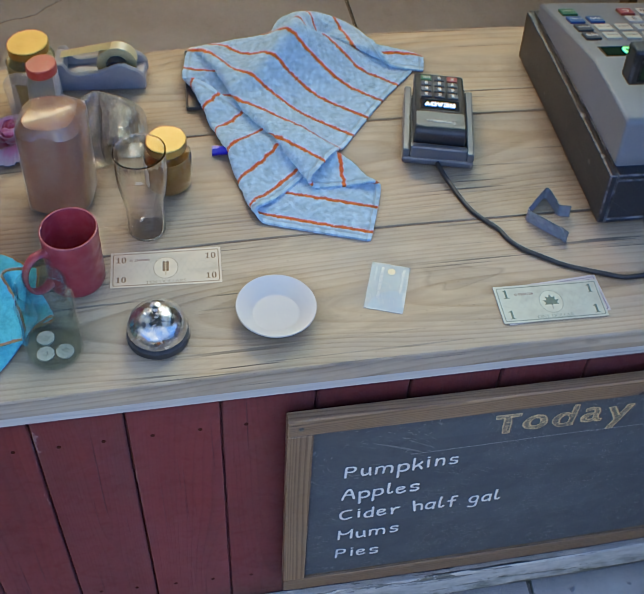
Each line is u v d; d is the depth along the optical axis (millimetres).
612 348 1501
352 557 1999
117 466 1689
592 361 1646
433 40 1833
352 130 1687
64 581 1982
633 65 1377
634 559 2256
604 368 1667
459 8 3403
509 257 1546
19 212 1590
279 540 1969
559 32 1629
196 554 1967
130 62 1724
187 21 3341
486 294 1507
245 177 1610
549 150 1678
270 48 1722
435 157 1629
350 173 1621
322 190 1610
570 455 1812
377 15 3369
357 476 1760
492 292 1509
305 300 1475
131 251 1545
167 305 1428
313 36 1738
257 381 1443
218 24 3331
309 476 1722
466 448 1740
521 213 1597
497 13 3394
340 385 1567
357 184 1611
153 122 1701
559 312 1489
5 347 1430
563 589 2263
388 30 3323
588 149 1566
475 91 1755
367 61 1782
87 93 1744
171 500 1798
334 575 2032
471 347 1454
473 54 1813
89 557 1919
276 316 1470
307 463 1689
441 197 1612
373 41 1780
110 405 1437
